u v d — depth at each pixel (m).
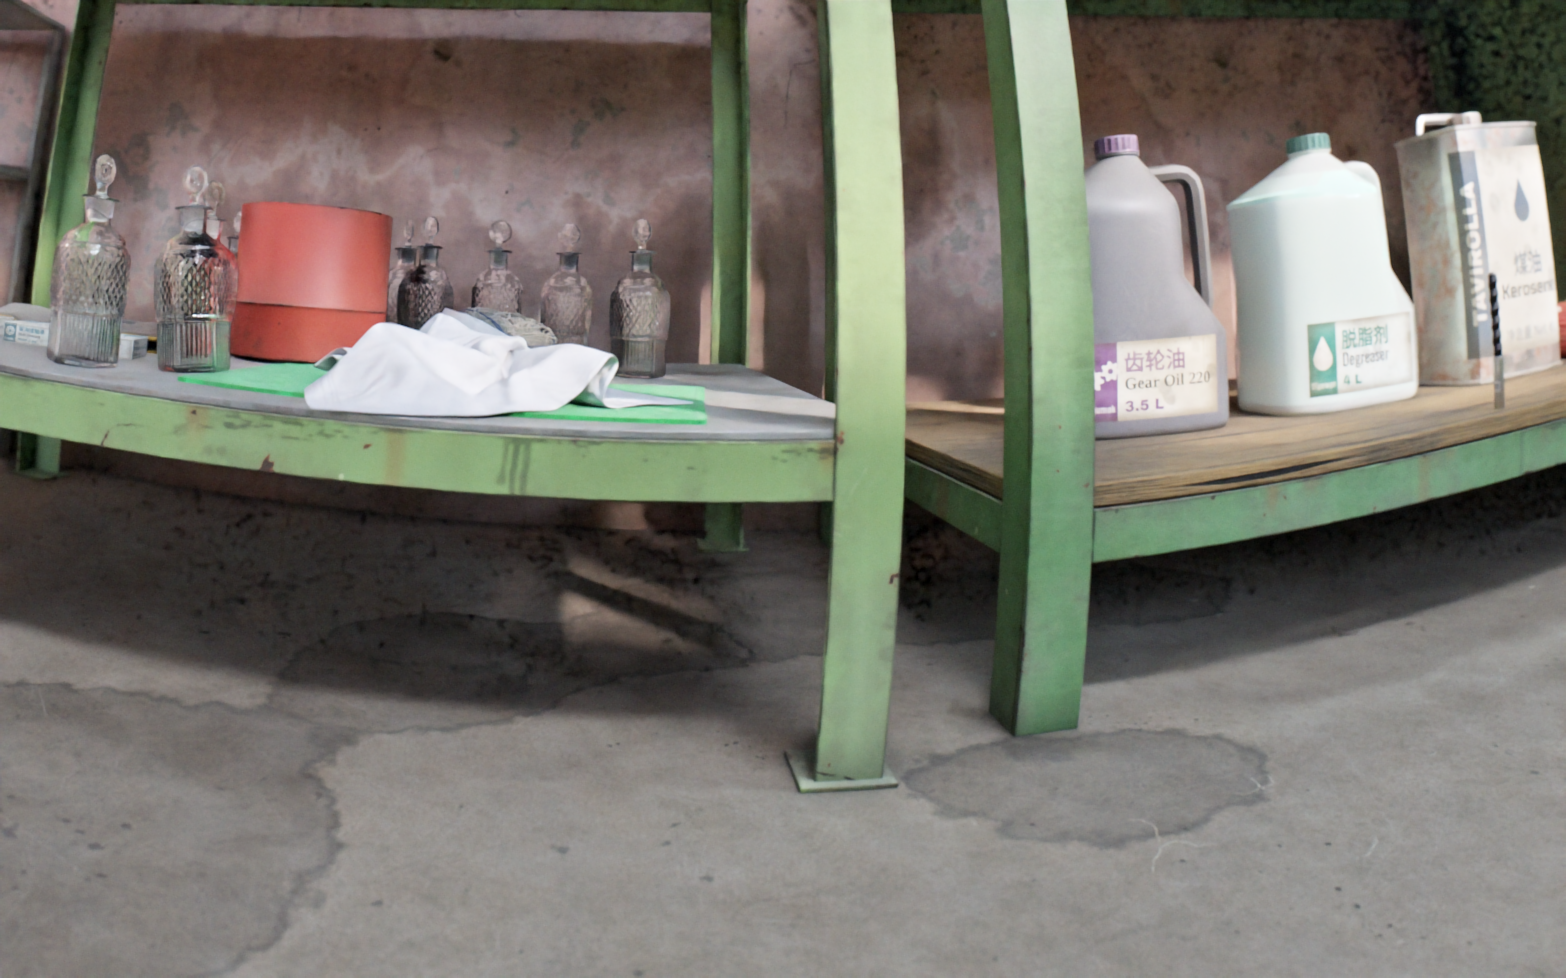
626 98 1.359
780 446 0.529
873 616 0.486
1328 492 0.502
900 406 0.528
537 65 1.388
